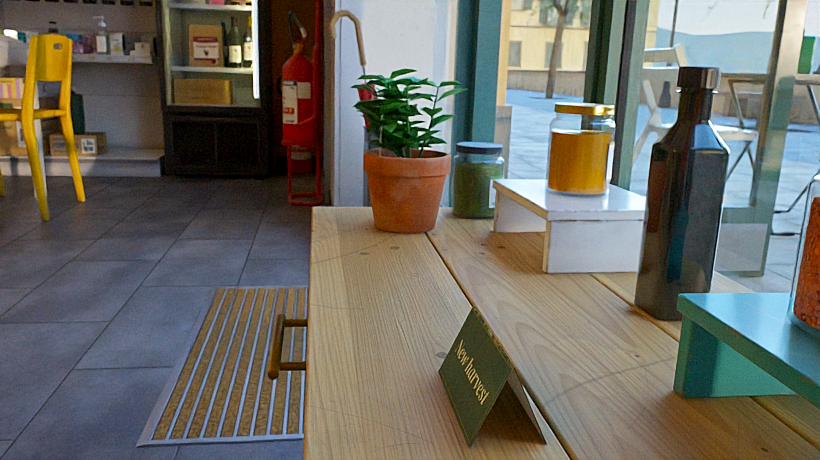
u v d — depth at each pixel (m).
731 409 0.439
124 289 2.086
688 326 0.443
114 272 2.249
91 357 1.604
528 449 0.385
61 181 3.870
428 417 0.417
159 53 3.821
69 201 3.338
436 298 0.634
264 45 3.887
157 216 3.077
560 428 0.409
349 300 0.621
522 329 0.564
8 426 1.294
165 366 1.570
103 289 2.080
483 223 0.952
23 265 2.293
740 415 0.432
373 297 0.631
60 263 2.329
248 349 1.668
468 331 0.459
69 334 1.734
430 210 0.880
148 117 4.449
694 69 0.555
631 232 0.726
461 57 2.157
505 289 0.666
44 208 2.905
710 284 0.704
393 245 0.818
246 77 4.432
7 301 1.952
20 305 1.924
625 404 0.441
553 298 0.644
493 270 0.729
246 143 4.101
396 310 0.599
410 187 0.853
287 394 1.447
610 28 1.043
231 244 2.643
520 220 0.901
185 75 4.379
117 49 4.102
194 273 2.266
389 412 0.421
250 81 4.441
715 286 0.698
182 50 4.328
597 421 0.418
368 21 2.543
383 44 2.570
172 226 2.900
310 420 0.409
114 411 1.362
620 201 0.764
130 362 1.584
